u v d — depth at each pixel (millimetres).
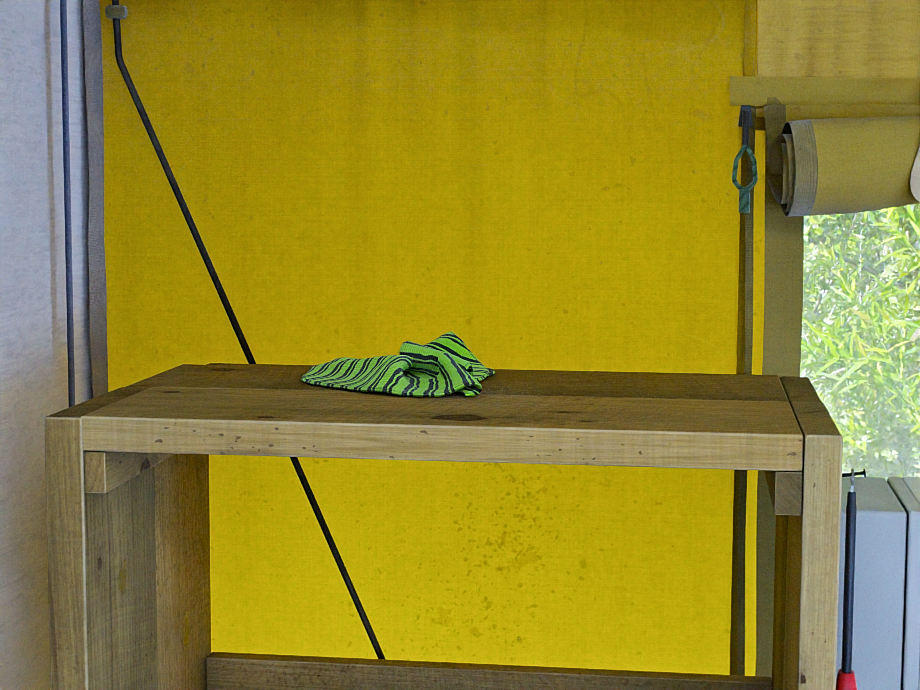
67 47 1689
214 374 1676
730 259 1757
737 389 1582
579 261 1777
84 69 1784
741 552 1773
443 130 1780
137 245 1841
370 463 1832
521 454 1350
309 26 1789
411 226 1796
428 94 1778
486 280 1793
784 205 1705
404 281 1804
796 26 1722
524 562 1821
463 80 1772
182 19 1804
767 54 1726
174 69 1812
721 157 1747
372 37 1781
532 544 1818
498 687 1744
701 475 1785
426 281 1800
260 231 1819
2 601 1598
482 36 1764
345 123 1795
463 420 1384
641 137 1755
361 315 1815
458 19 1766
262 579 1864
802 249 1734
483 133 1776
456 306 1799
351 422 1371
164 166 1789
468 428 1354
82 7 1774
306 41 1791
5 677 1604
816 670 1336
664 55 1742
